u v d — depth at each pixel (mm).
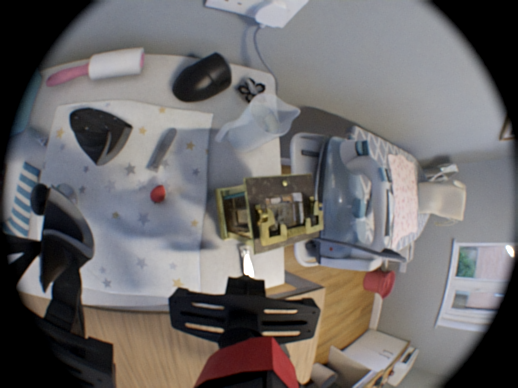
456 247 1247
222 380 95
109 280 215
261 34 271
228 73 286
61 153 181
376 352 1450
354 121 669
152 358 299
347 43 273
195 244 289
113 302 215
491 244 814
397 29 189
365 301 1931
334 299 1644
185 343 347
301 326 159
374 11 167
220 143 321
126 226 240
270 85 379
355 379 1208
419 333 1320
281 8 183
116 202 234
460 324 892
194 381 336
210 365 92
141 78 251
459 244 1215
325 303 1584
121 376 239
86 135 158
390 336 1651
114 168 233
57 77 134
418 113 503
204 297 154
